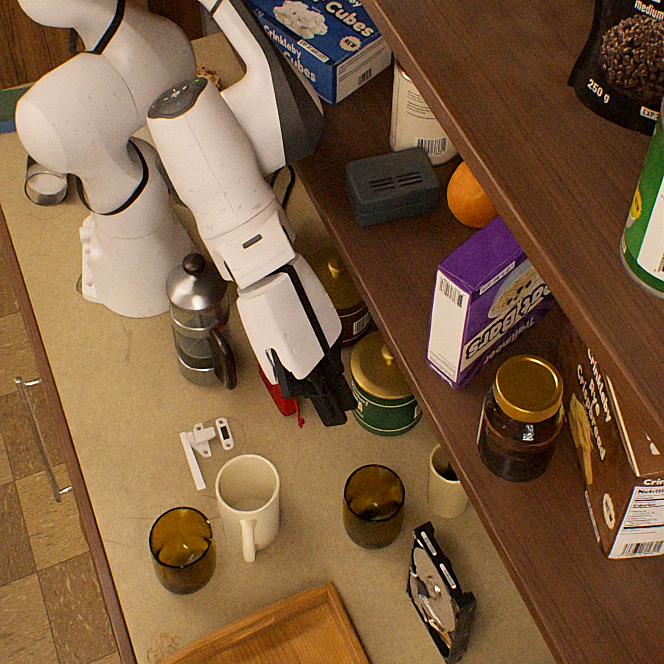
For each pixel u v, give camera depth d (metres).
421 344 1.081
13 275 1.661
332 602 1.319
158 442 1.488
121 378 1.550
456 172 1.145
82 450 1.480
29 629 2.292
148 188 1.465
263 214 1.087
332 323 1.177
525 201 0.747
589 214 0.740
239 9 1.130
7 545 2.404
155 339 1.592
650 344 0.675
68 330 1.600
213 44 1.989
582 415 0.969
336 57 1.256
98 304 1.629
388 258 1.148
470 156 0.782
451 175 1.222
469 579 1.374
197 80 1.077
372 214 1.158
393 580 1.372
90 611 2.315
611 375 0.678
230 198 1.075
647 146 0.779
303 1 1.315
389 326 1.094
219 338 1.436
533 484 0.989
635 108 0.771
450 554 1.394
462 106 0.803
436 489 1.383
